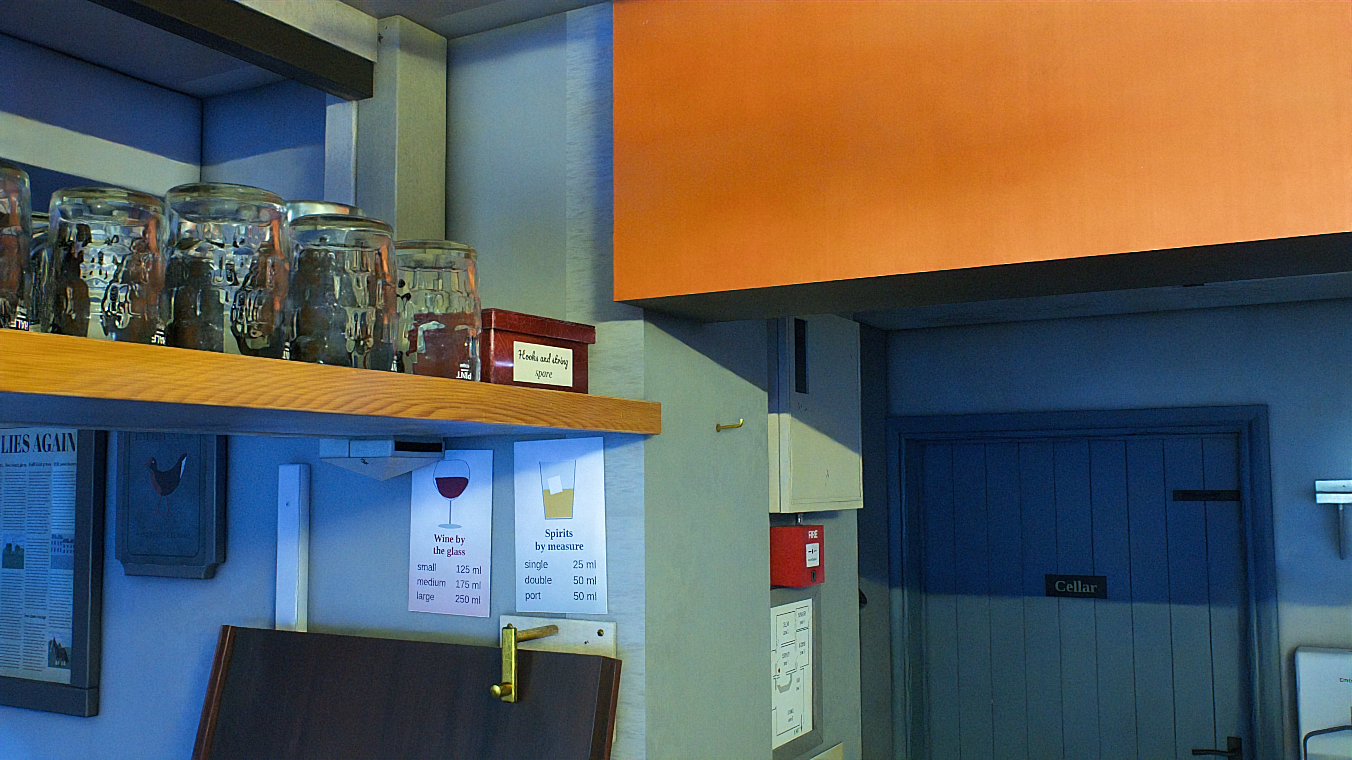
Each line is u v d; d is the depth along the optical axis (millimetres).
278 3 1219
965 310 3707
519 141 1351
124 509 1619
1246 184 920
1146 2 966
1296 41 909
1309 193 898
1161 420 3704
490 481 1335
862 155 1079
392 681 1286
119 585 1643
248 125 1579
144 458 1604
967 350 4040
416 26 1359
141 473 1605
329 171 1364
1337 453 3477
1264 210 912
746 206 1134
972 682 4107
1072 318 3876
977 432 3990
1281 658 3511
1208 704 3738
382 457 1296
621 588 1243
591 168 1299
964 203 1029
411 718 1258
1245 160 921
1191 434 3787
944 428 4044
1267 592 3523
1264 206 912
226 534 1544
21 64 1397
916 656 4115
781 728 1745
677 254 1168
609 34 1300
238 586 1527
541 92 1341
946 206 1037
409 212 1334
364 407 847
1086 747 3908
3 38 1380
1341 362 3488
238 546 1532
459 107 1399
